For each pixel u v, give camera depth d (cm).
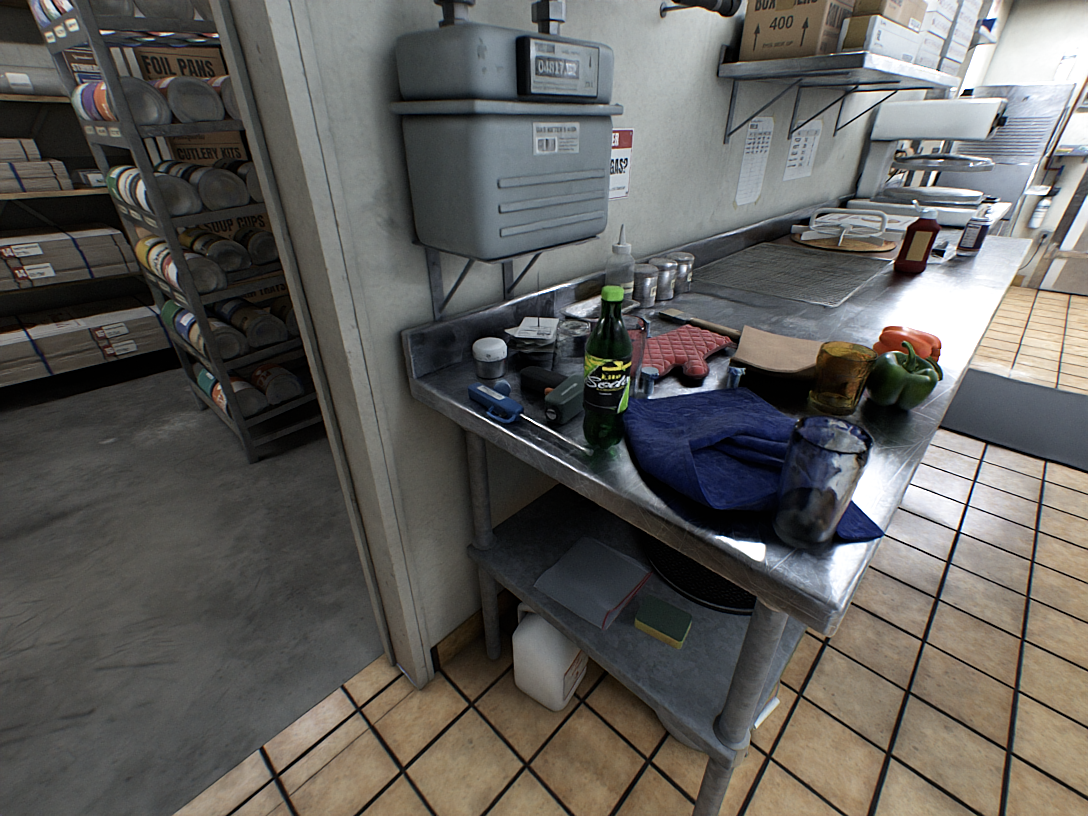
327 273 75.8
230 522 184.7
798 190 207.1
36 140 259.9
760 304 128.8
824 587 50.5
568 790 111.1
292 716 124.9
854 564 53.1
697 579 106.2
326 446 227.8
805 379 86.0
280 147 70.9
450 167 68.8
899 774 114.4
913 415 80.1
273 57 63.1
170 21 155.4
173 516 187.6
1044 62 392.8
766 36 128.8
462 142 65.4
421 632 122.4
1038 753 118.7
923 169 227.5
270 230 311.4
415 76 67.6
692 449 67.5
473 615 138.2
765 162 175.4
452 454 110.9
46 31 173.8
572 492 132.2
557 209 78.0
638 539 118.0
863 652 140.1
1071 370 298.3
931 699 129.1
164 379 286.4
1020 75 403.1
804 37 123.6
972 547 174.8
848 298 133.1
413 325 91.8
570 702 127.6
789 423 72.0
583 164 78.8
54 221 273.8
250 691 130.3
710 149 146.1
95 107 165.4
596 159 80.6
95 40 143.2
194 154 275.7
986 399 266.1
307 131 67.4
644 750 118.1
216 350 191.2
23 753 118.5
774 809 108.4
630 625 97.9
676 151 134.0
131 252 263.6
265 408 218.1
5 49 243.8
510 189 69.9
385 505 99.9
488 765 115.3
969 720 124.8
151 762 116.4
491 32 60.7
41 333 250.8
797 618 51.8
